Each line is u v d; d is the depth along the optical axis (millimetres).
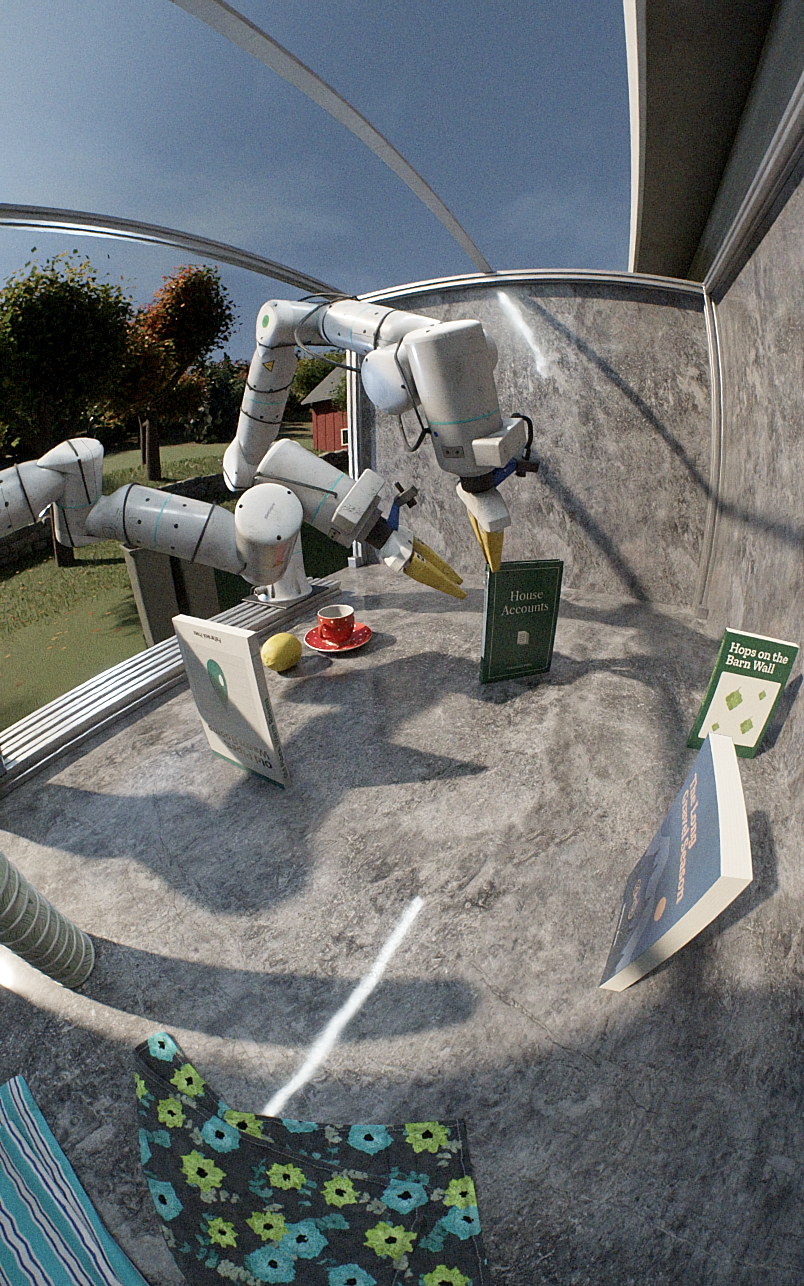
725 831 155
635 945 195
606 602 1110
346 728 603
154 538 537
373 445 1353
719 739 229
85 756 477
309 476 539
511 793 467
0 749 385
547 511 1176
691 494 936
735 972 169
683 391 823
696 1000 162
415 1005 221
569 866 352
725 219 477
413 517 1394
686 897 158
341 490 554
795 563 450
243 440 794
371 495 553
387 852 389
